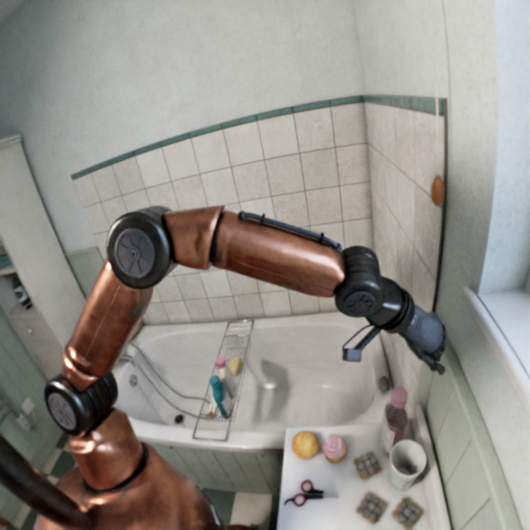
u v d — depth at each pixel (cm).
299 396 156.3
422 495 50.4
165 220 35.1
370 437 66.4
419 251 62.9
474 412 36.4
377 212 108.8
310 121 107.8
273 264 35.1
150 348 161.5
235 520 117.2
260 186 123.4
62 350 147.5
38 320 138.8
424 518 46.2
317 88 102.3
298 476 62.5
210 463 111.2
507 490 25.5
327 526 51.0
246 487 119.6
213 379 106.2
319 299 146.1
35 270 133.5
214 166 121.9
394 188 78.8
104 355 39.5
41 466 148.2
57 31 98.8
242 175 122.2
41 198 143.0
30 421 150.0
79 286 168.3
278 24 92.8
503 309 33.7
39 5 92.4
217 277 148.7
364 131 106.2
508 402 28.8
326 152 112.6
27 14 94.3
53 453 159.6
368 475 58.3
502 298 35.4
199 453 107.8
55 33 99.2
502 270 35.3
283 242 34.8
